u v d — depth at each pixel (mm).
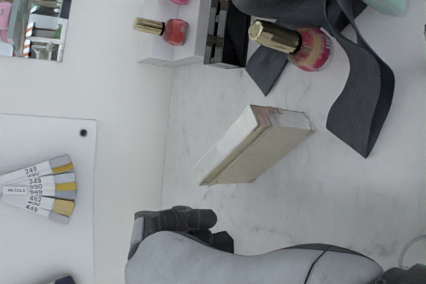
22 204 350
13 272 356
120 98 445
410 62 164
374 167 186
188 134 423
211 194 363
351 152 204
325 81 227
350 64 203
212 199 360
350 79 204
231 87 339
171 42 371
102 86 428
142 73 459
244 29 308
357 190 197
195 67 416
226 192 336
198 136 398
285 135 225
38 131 367
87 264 420
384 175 179
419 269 66
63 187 373
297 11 220
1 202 345
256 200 291
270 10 226
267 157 253
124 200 465
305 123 231
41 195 376
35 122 364
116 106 443
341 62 213
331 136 220
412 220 158
